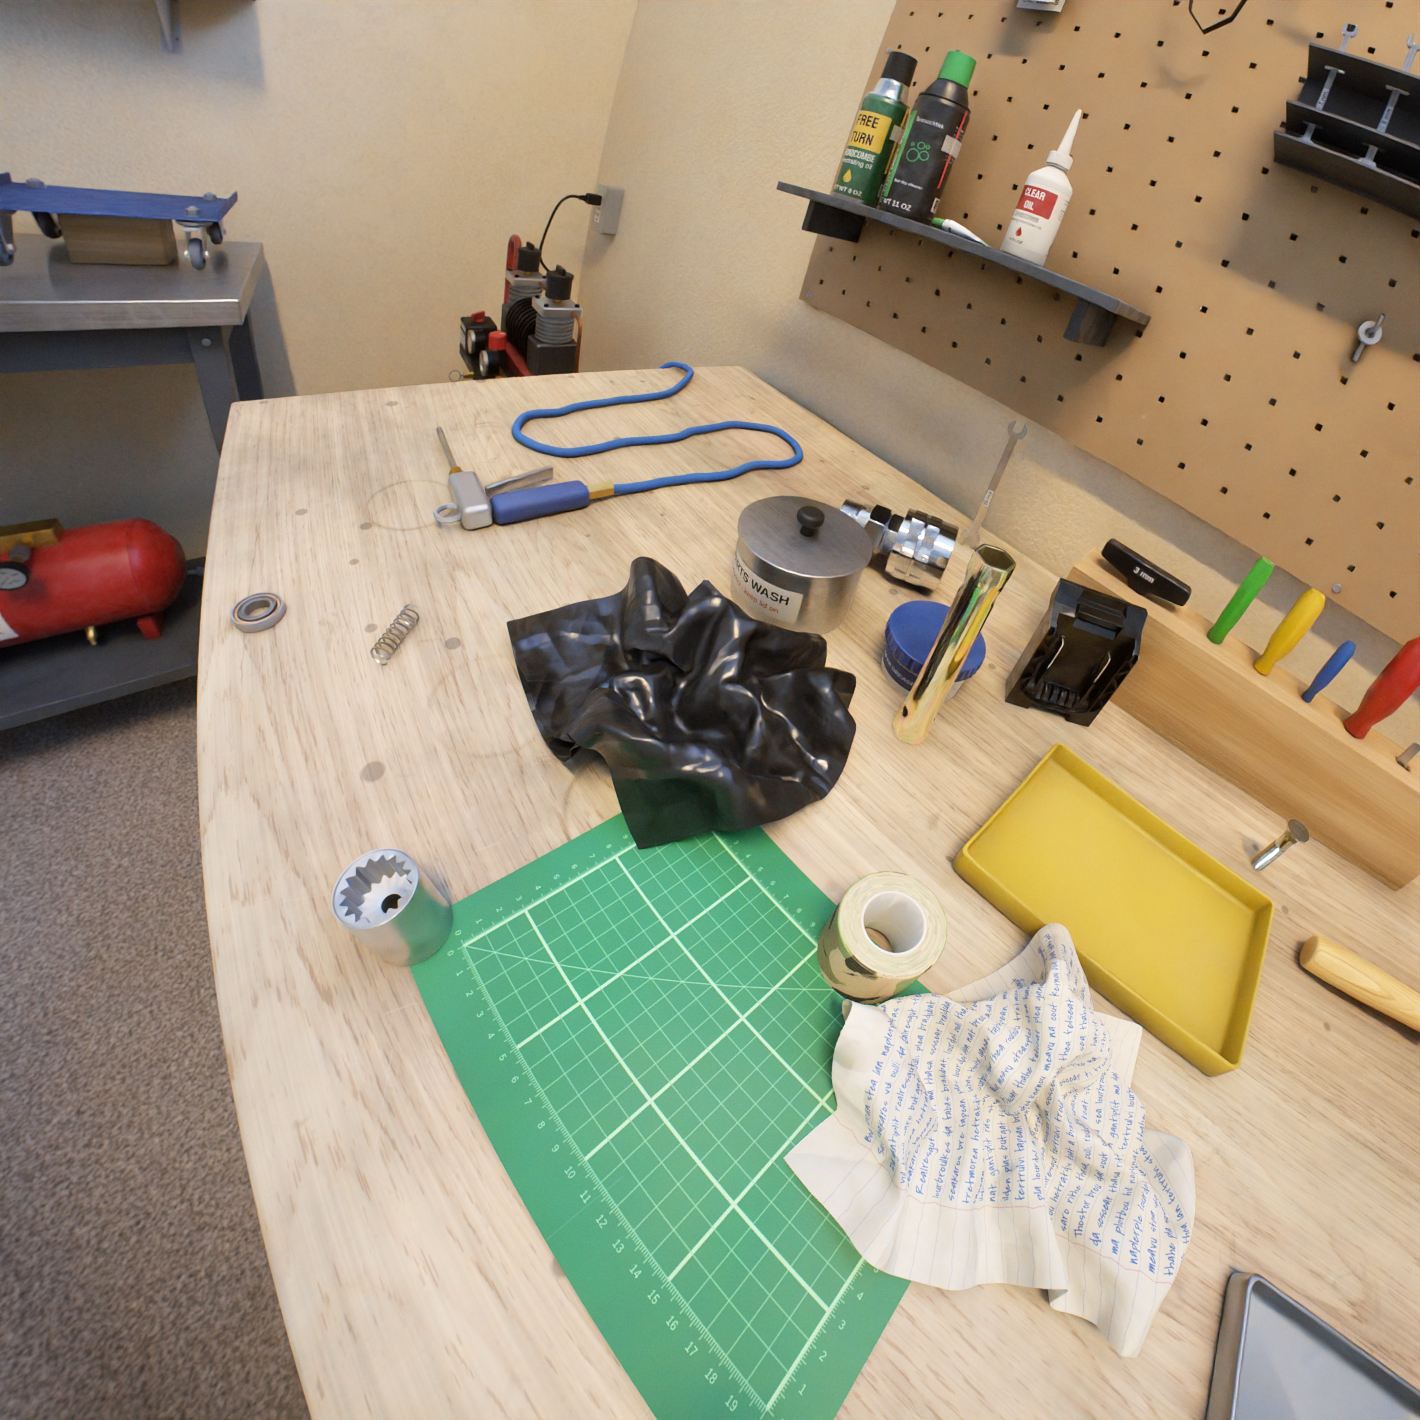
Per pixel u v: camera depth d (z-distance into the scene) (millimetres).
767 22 765
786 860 254
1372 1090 194
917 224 513
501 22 797
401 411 437
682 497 512
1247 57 411
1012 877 286
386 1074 106
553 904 186
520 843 203
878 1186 128
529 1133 112
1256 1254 126
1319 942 262
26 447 444
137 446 591
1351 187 390
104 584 468
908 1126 145
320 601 244
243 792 148
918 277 672
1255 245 454
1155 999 233
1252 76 414
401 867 145
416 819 185
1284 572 513
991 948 245
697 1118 137
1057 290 577
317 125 642
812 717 326
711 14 842
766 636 332
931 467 742
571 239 1214
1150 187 497
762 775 288
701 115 897
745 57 807
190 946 397
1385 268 392
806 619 405
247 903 121
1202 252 484
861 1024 166
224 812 138
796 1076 163
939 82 510
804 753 319
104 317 345
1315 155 371
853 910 201
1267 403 479
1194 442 526
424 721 226
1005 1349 95
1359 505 444
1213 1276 119
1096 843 325
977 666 395
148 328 403
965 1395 83
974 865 270
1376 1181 152
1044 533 666
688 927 204
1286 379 464
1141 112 482
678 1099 141
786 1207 120
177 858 460
